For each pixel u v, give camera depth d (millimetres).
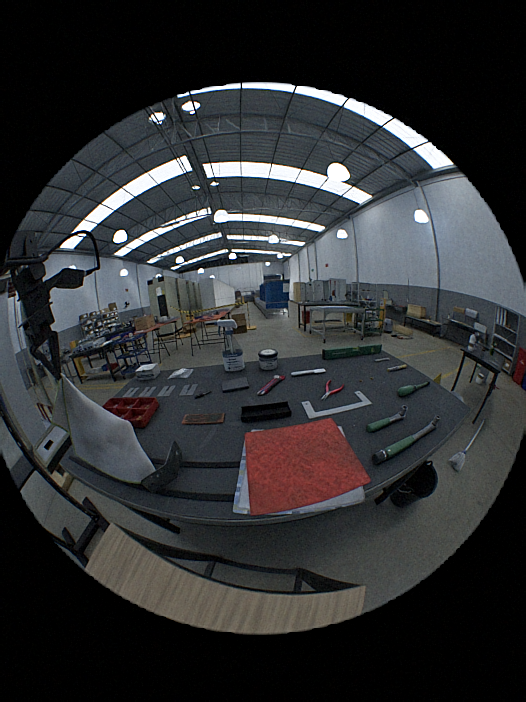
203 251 17384
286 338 4227
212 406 508
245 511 206
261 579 297
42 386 753
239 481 267
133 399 502
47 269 2444
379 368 628
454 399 310
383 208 4364
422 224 2780
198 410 490
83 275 132
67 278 102
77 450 148
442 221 1732
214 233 12239
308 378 625
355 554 335
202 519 187
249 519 194
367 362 697
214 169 4103
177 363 3217
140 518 559
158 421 436
